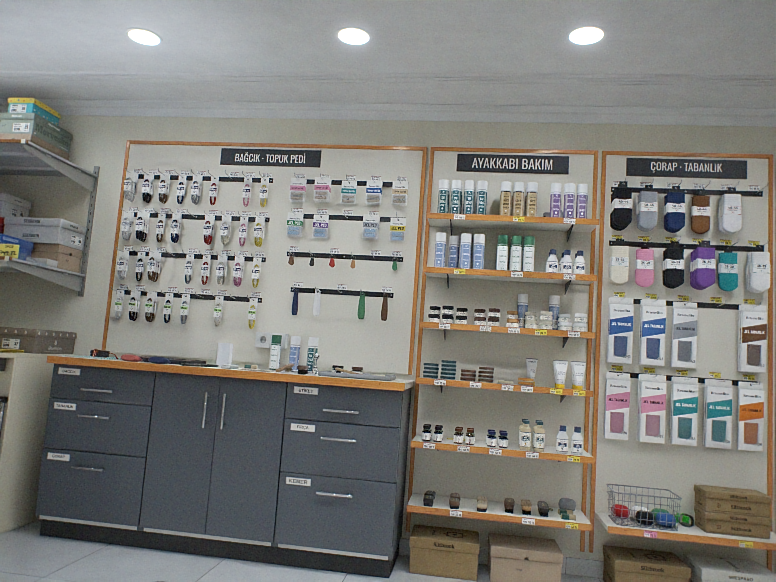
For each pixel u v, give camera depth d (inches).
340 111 140.44
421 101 134.77
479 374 122.25
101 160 148.03
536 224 125.69
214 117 145.33
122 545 120.83
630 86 120.73
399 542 127.87
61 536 122.73
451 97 131.63
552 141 133.80
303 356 134.86
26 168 142.00
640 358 123.37
